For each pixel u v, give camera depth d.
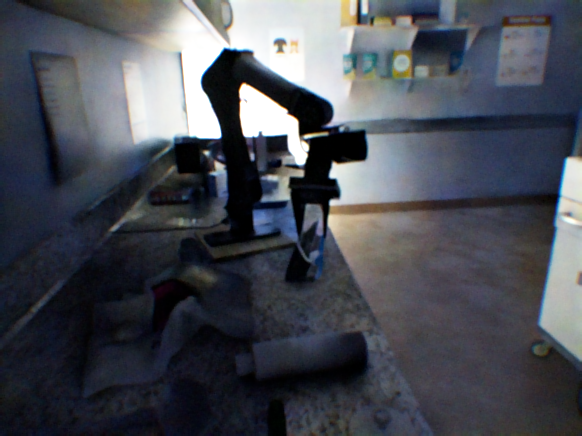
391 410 0.505
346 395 0.541
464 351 2.084
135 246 1.064
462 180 4.251
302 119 0.854
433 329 2.273
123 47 1.438
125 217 1.291
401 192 4.245
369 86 3.893
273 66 3.772
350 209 4.258
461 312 2.428
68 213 0.971
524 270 2.921
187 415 0.450
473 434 1.601
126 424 0.467
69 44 1.022
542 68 3.953
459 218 4.026
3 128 0.742
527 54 3.902
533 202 4.383
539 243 3.377
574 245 1.738
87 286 0.859
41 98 0.868
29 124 0.826
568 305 1.791
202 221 1.240
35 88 0.855
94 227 1.064
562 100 4.068
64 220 0.950
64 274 0.894
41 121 0.872
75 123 1.023
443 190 4.270
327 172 0.863
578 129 4.149
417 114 4.008
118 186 1.268
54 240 0.859
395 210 4.295
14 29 0.791
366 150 0.865
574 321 1.760
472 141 4.131
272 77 0.876
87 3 0.835
